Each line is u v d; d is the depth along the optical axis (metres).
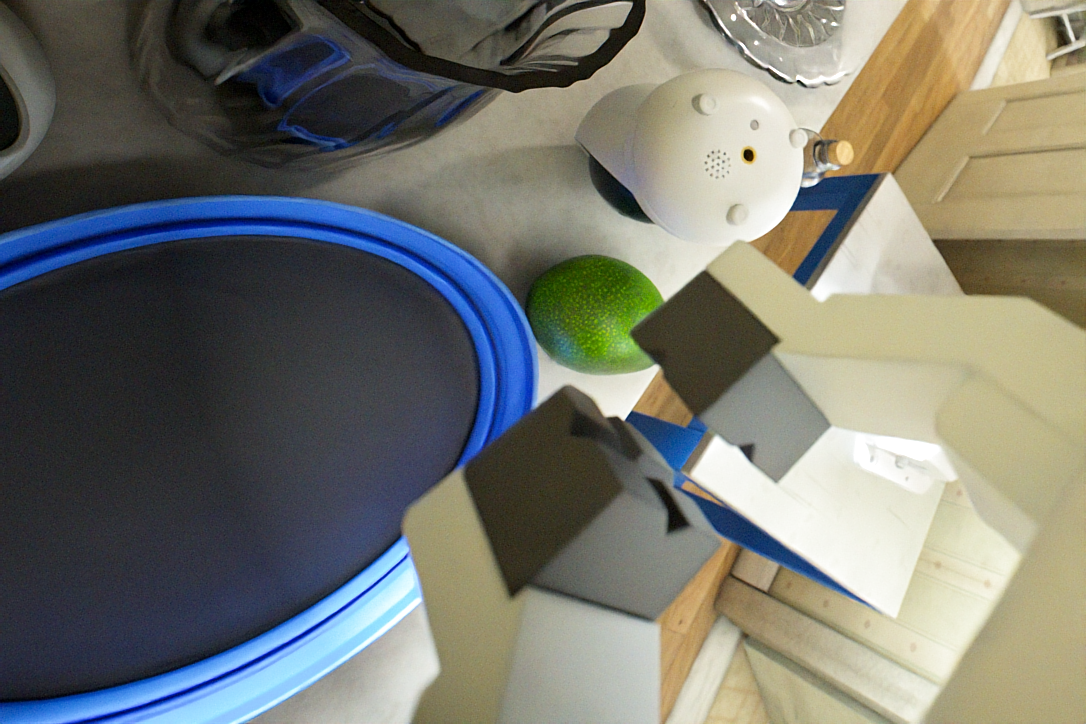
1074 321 1.321
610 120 0.270
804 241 1.497
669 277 0.359
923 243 0.768
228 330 0.210
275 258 0.221
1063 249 1.483
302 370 0.224
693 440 0.498
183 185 0.206
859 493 0.637
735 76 0.273
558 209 0.308
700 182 0.250
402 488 0.248
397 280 0.251
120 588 0.188
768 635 1.127
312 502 0.224
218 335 0.208
